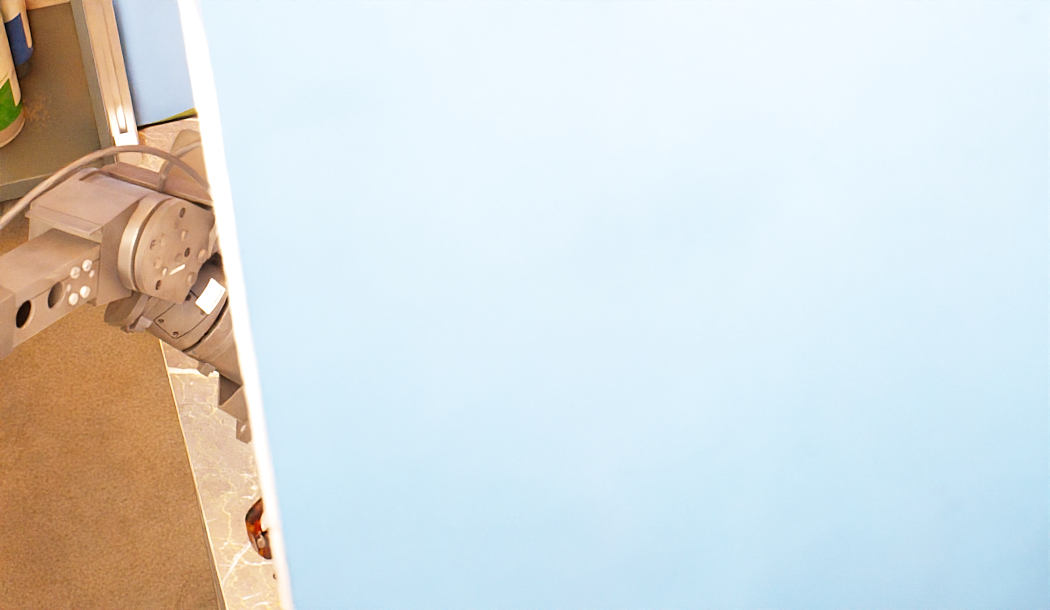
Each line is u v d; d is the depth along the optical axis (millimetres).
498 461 532
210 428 1299
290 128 438
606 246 494
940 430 599
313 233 460
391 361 494
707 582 595
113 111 1487
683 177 486
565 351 514
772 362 548
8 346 1024
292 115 436
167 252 1130
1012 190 540
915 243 545
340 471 513
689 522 572
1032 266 562
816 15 475
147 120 1535
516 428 527
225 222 465
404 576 548
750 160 493
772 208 509
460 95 450
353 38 430
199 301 1197
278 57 425
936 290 559
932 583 647
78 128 2519
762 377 550
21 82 2591
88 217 1093
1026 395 599
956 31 500
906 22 492
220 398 1228
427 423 513
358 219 462
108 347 2385
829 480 599
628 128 471
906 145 520
